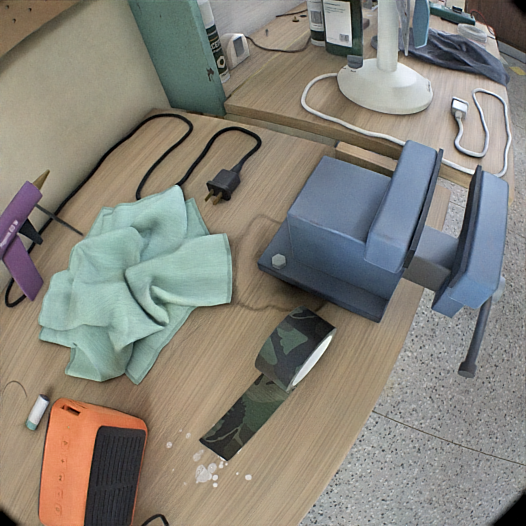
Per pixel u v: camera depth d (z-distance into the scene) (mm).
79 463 169
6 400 296
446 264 225
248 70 541
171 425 266
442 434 871
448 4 2030
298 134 1116
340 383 263
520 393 846
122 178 444
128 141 491
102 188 443
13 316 360
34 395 297
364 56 520
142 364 299
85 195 445
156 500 227
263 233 353
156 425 268
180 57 439
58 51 322
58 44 315
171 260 324
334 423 246
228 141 440
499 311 1036
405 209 193
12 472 243
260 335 298
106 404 284
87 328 307
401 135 396
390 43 371
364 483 849
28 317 354
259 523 207
